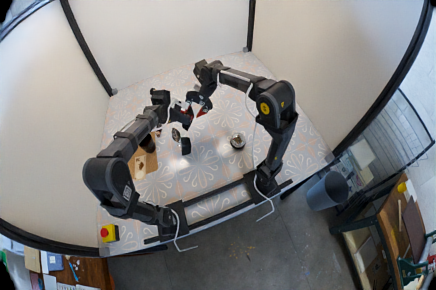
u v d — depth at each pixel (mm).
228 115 874
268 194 589
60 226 339
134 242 538
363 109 471
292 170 684
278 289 1004
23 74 229
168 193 653
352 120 543
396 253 445
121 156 269
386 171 933
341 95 568
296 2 602
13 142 189
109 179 209
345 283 901
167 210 450
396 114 748
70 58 564
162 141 800
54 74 435
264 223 1322
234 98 946
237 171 697
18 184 189
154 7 761
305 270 1058
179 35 978
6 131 155
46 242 227
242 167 706
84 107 689
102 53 810
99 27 677
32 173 268
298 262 1106
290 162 706
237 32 1118
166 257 1185
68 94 548
